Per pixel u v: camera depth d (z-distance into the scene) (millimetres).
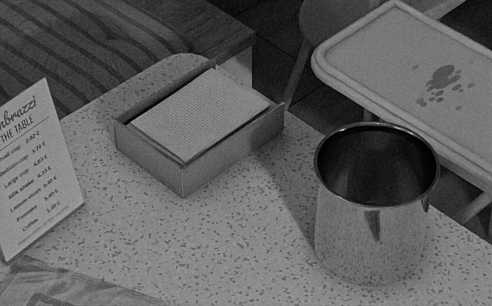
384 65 1263
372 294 1067
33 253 1105
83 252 1106
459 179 2237
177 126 1181
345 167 1105
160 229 1127
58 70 1699
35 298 1063
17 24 1781
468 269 1089
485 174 1141
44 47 1741
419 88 1235
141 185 1171
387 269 1060
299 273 1086
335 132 1066
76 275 1083
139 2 1896
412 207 1014
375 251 1040
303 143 1216
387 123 1073
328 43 1282
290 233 1123
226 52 1809
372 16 1319
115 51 1735
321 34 2094
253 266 1092
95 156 1202
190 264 1094
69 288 1072
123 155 1203
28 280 1079
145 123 1183
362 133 1080
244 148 1188
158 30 1773
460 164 1158
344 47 1286
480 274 1085
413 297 1065
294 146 1212
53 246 1111
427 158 1054
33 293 1067
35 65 1708
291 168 1188
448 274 1085
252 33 1836
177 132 1174
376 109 1214
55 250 1107
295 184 1172
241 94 1215
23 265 1092
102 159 1199
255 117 1198
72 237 1120
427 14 1359
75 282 1077
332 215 1035
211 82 1230
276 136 1224
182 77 1229
